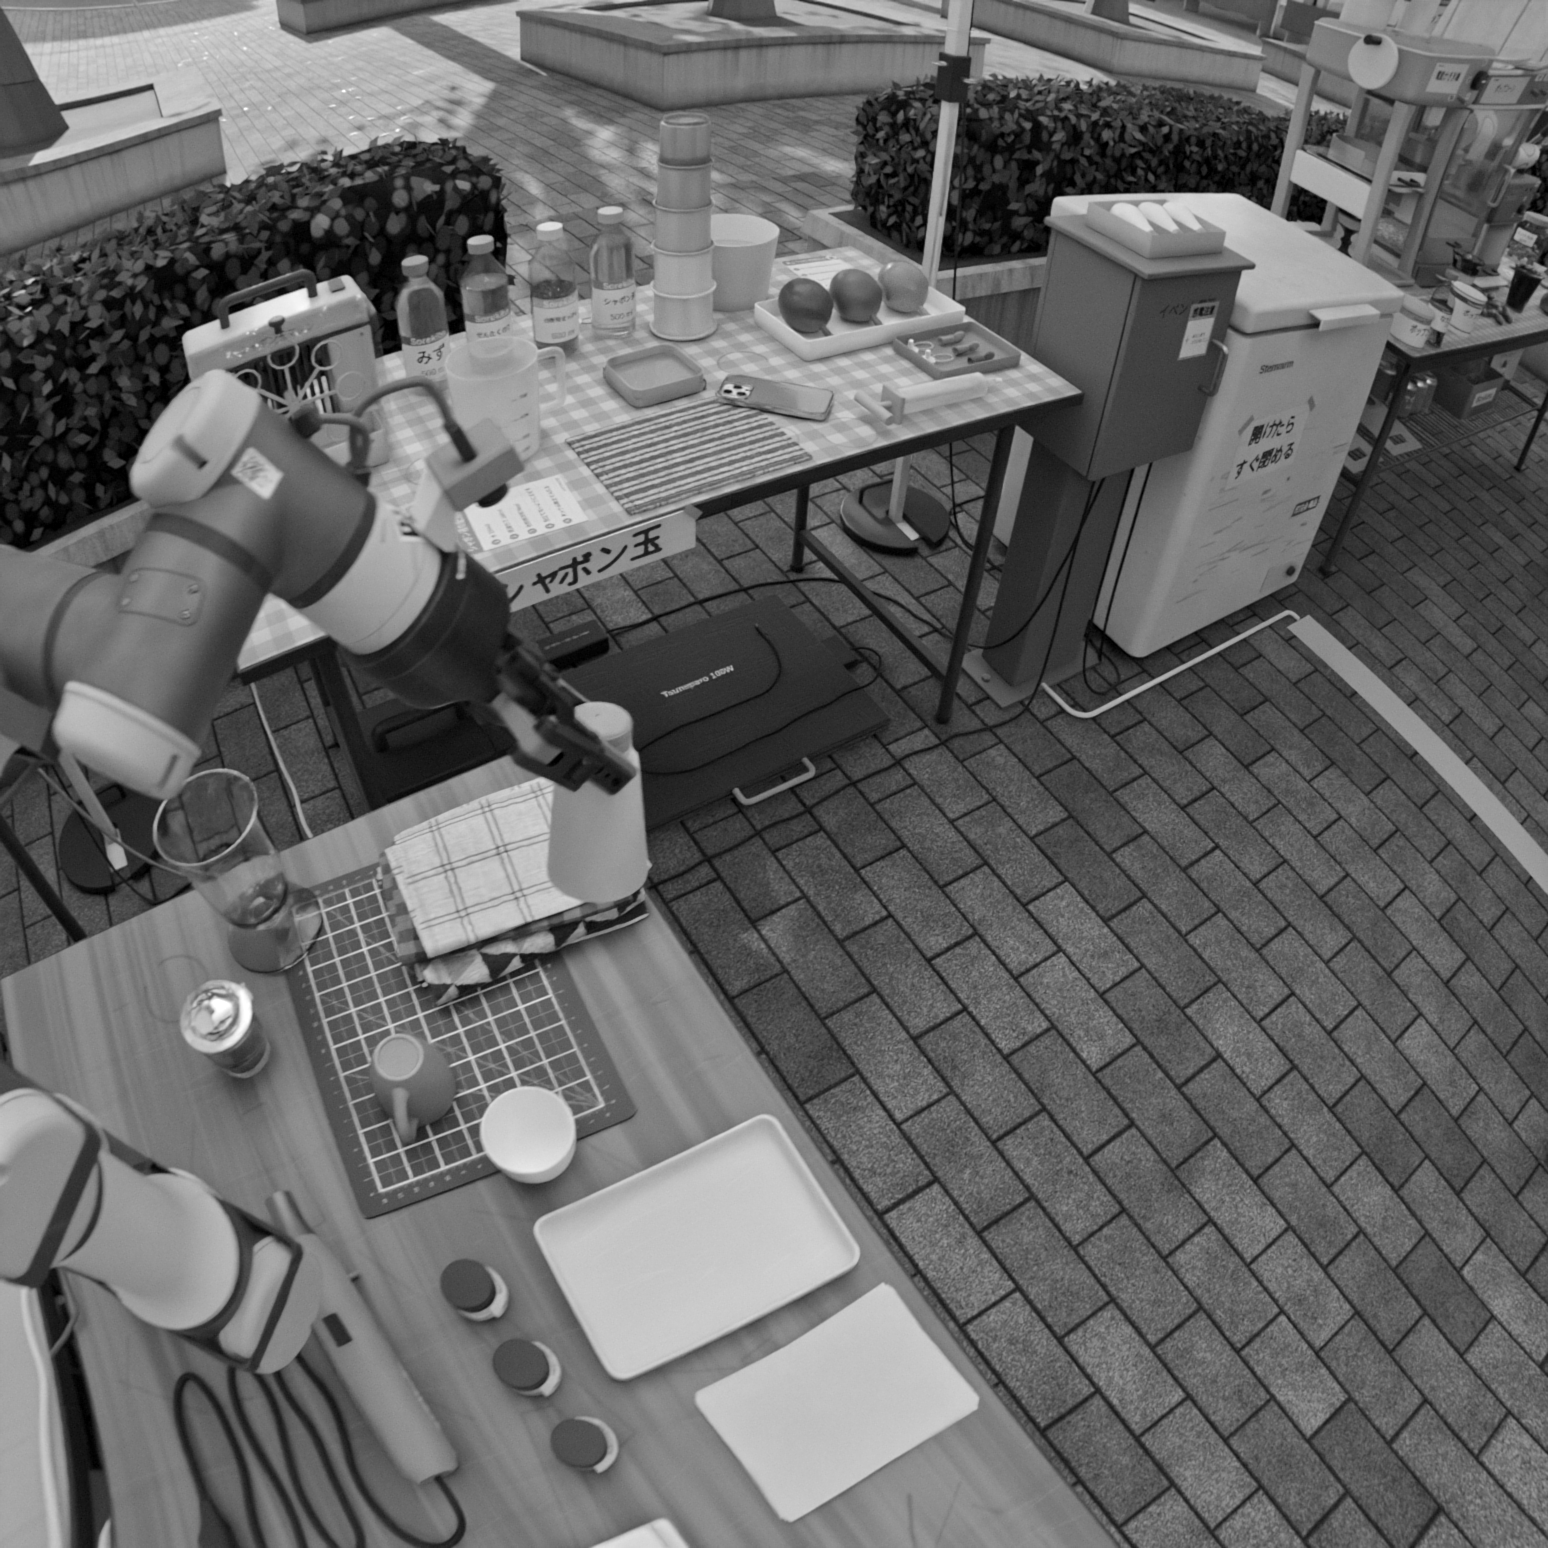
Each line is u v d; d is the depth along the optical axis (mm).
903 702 2008
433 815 915
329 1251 619
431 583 450
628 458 1275
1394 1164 1390
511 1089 750
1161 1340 1239
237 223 1479
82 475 1524
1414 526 2574
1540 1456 1072
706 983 822
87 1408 1053
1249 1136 1443
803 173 4045
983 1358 1235
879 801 1851
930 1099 1490
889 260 2335
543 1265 666
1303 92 1741
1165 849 1802
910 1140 1449
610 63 4969
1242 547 1984
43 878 1185
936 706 2002
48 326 1304
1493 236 2233
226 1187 676
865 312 1509
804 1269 672
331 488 402
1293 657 2156
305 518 393
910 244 2357
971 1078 1513
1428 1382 1140
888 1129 1457
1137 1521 1052
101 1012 757
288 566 400
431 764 1598
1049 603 1890
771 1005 1583
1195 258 1339
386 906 847
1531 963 1634
